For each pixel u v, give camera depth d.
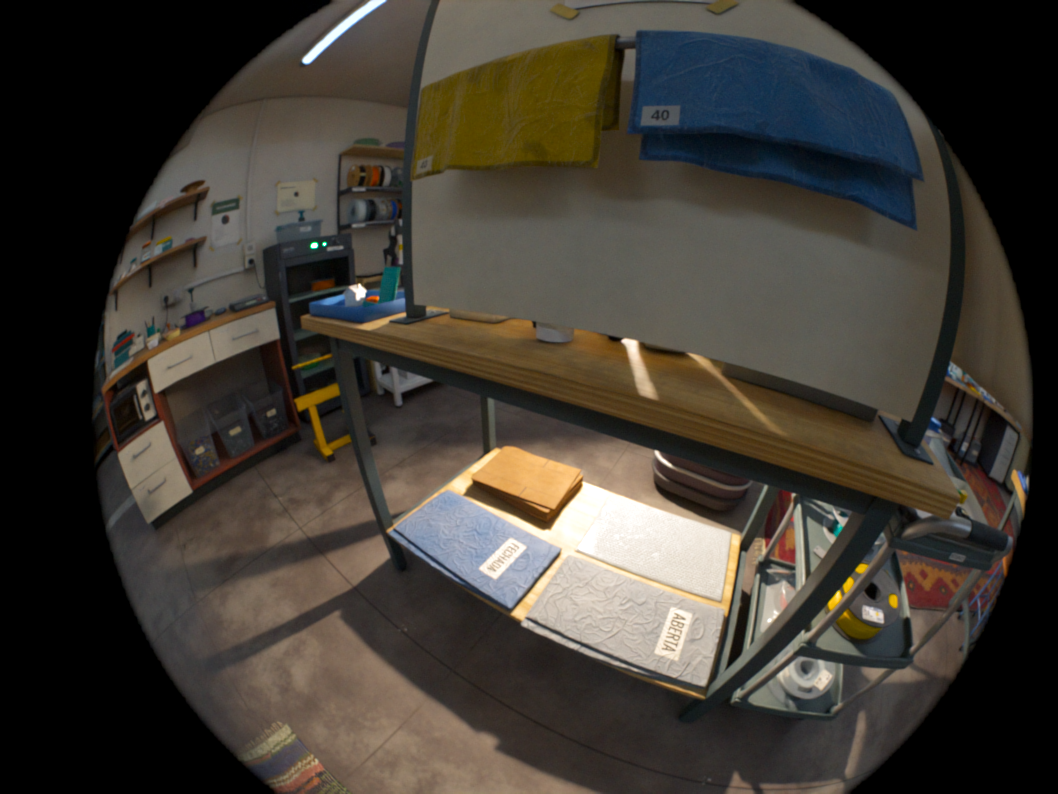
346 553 1.111
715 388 0.369
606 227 0.363
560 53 0.225
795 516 0.802
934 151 0.109
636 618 0.774
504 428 2.029
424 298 0.545
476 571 0.879
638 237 0.351
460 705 0.704
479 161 0.321
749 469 0.362
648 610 0.795
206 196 0.941
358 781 0.408
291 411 1.634
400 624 0.903
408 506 1.389
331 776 0.382
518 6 0.247
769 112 0.179
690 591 0.856
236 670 0.535
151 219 0.539
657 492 1.586
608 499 1.200
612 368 0.400
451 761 0.549
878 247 0.223
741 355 0.348
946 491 0.194
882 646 0.397
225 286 1.343
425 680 0.753
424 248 0.503
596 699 0.753
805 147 0.177
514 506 1.142
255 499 1.244
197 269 1.109
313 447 1.686
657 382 0.371
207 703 0.316
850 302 0.264
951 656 0.426
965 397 1.878
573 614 0.782
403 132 2.026
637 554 0.985
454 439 1.888
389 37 0.844
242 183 1.145
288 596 0.875
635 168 0.317
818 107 0.148
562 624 0.756
